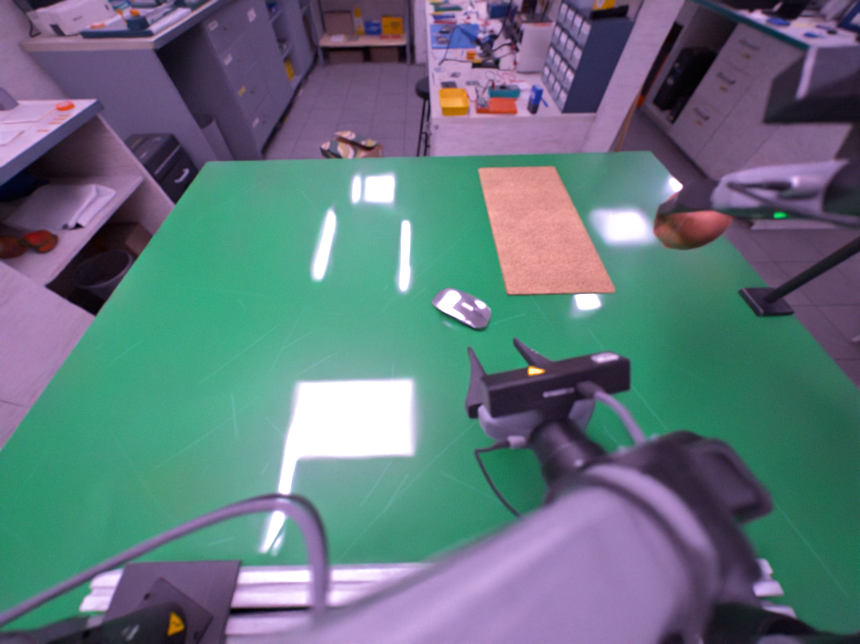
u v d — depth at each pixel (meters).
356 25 3.738
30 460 0.407
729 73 2.074
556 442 0.239
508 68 1.497
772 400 0.438
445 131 1.244
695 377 0.460
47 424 0.434
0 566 0.344
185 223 0.685
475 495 0.377
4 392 0.903
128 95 1.628
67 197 1.261
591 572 0.085
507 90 1.272
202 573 0.310
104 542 0.355
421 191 0.742
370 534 0.356
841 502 0.367
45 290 1.004
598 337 0.502
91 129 1.230
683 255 0.606
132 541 0.355
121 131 1.783
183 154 1.823
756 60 1.907
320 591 0.102
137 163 1.353
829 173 0.182
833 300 1.632
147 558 0.346
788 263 1.790
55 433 0.427
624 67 1.044
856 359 1.436
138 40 1.444
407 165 0.810
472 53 1.546
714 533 0.119
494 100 1.252
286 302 0.553
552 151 1.317
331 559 0.343
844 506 0.365
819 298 1.641
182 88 2.078
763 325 0.510
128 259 1.629
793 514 0.361
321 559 0.117
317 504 0.374
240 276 0.591
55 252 1.115
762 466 0.390
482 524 0.360
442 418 0.431
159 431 0.426
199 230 0.671
